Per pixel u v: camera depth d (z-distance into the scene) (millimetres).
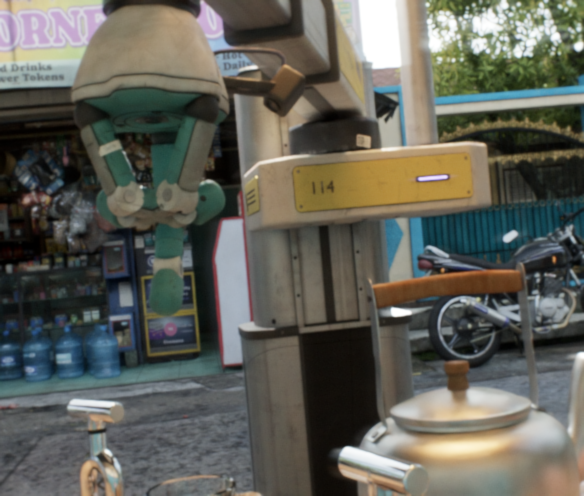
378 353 803
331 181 1271
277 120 1514
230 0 766
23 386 8889
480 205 1317
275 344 1496
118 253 9853
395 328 1531
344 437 1508
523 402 804
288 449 1496
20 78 7673
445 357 7222
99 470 835
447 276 823
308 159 1268
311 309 1517
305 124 1323
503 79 10516
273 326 1517
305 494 1497
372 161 1280
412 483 483
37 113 8259
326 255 1519
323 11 1054
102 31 517
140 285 9933
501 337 7310
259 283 1531
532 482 735
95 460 823
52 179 9290
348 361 1511
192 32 519
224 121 9594
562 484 753
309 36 918
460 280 825
